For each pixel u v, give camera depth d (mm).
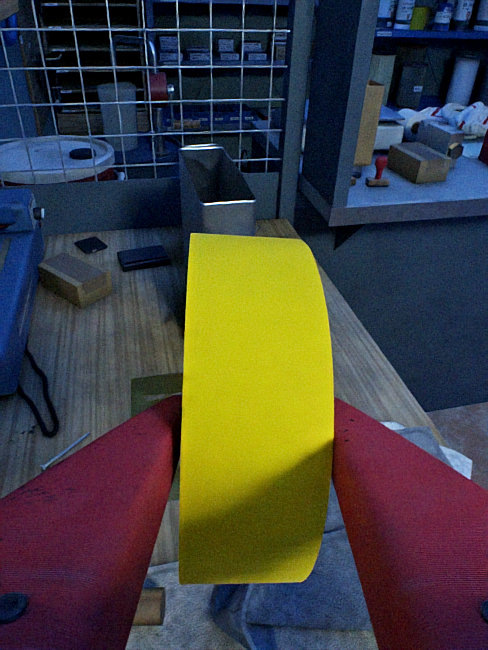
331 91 859
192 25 2897
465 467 560
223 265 127
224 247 136
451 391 1691
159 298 830
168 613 424
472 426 1682
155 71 1507
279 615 411
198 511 111
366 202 942
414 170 1028
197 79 3081
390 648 65
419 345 1509
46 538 72
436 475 91
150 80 1495
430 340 1507
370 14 732
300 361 114
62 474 91
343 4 776
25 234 843
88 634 57
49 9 2675
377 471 93
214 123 2876
